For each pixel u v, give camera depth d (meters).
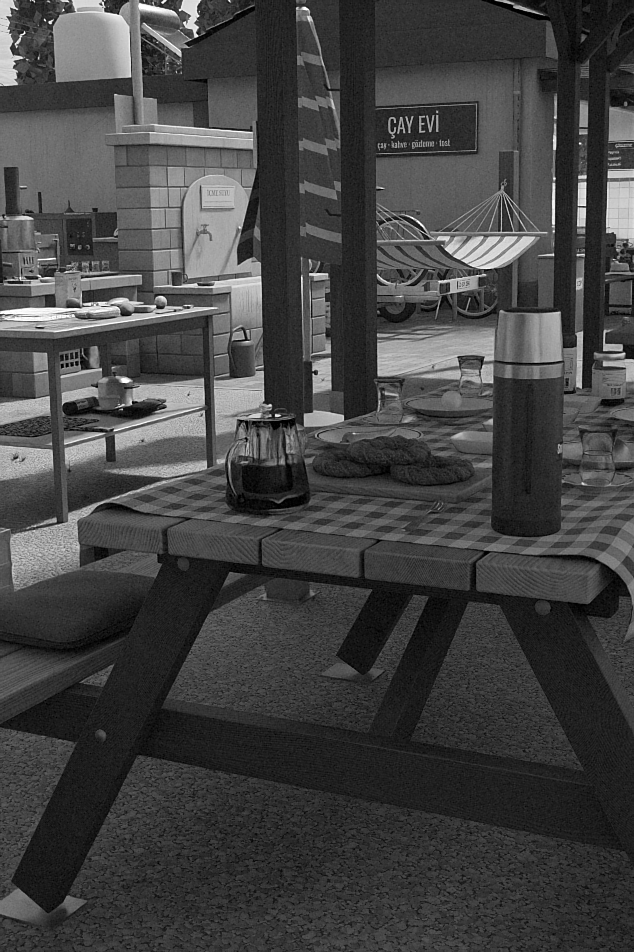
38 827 2.263
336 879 2.410
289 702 3.269
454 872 2.428
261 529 1.854
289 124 3.844
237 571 2.042
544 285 12.137
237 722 2.095
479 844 2.532
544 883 2.383
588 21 7.697
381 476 2.115
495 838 2.554
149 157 9.432
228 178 10.376
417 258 8.097
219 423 7.472
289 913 2.297
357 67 4.270
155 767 2.904
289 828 2.609
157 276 9.633
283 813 2.674
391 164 15.094
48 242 15.190
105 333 5.336
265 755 2.082
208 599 2.036
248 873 2.436
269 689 3.359
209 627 3.861
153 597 2.066
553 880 2.393
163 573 2.049
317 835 2.579
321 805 2.707
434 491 1.999
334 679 3.422
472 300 14.949
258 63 3.819
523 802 1.898
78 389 8.968
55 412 5.084
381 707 2.075
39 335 5.023
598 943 2.188
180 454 6.559
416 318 14.003
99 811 2.197
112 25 19.147
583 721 1.786
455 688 3.345
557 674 1.790
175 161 9.731
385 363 10.130
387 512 1.939
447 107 14.651
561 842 2.534
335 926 2.253
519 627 1.802
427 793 1.965
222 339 9.576
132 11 10.873
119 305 5.949
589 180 6.939
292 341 3.959
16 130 19.247
